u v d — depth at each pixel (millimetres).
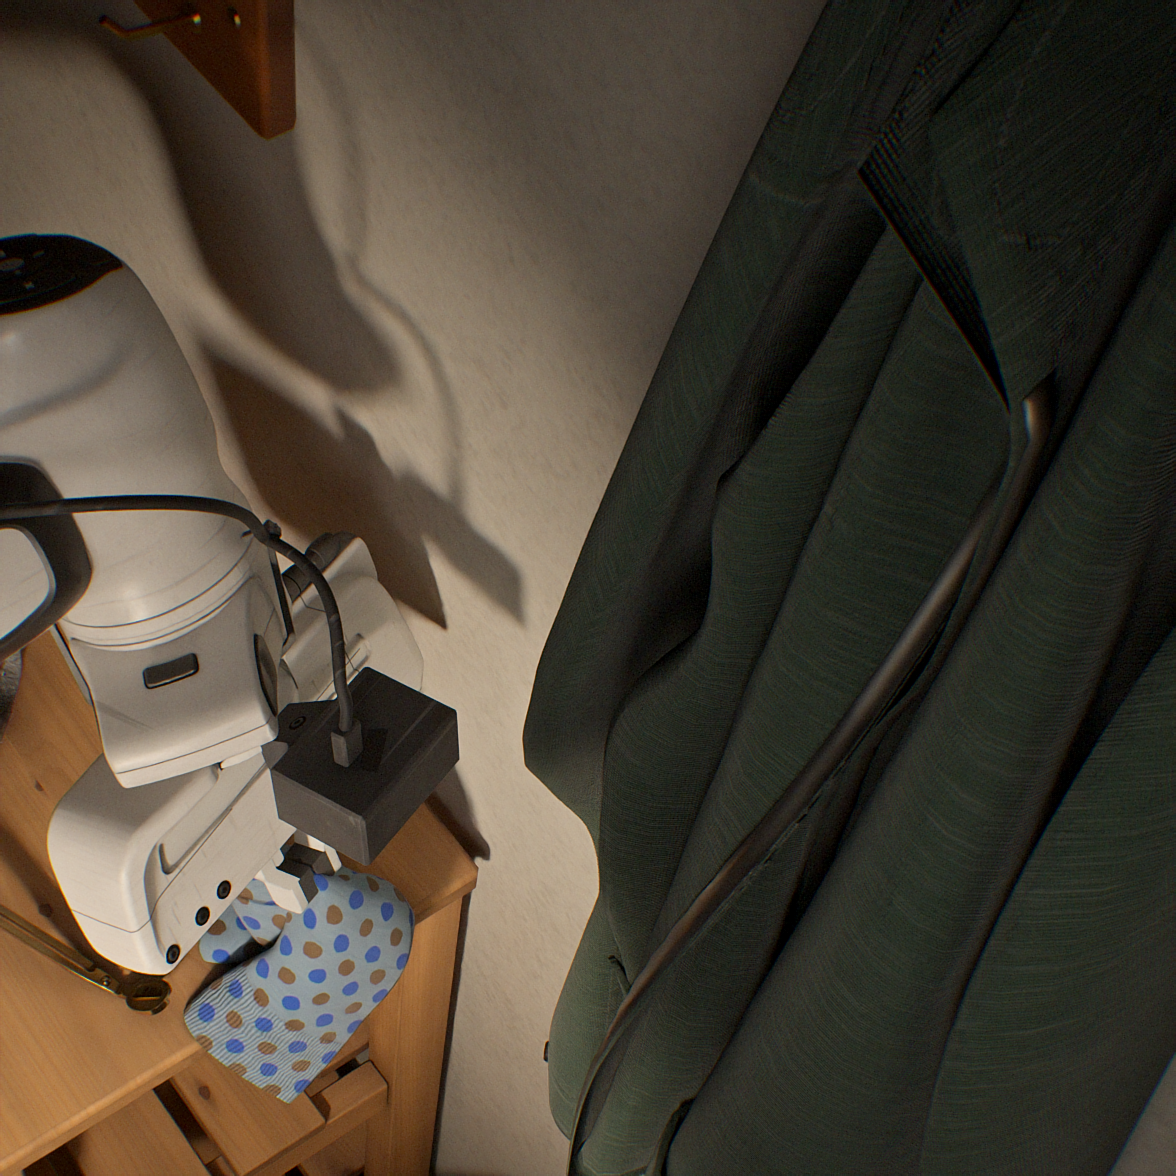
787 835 509
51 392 666
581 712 594
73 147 1016
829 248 452
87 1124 931
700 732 546
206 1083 1203
